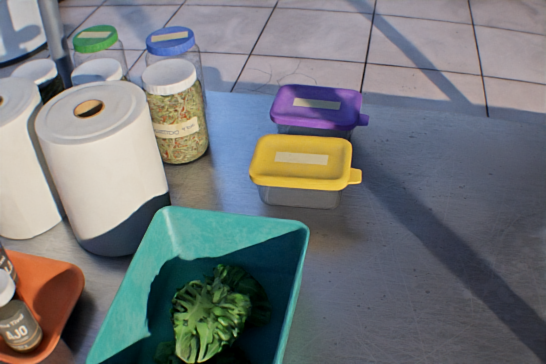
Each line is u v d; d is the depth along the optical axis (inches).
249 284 27.44
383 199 33.22
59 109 27.73
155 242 27.49
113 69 34.30
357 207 32.83
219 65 62.51
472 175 34.43
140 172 28.27
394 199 33.17
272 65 61.95
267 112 40.19
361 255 30.14
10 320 23.81
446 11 71.61
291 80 59.47
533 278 28.16
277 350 21.80
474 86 57.73
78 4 79.34
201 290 25.35
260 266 29.18
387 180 34.42
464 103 55.41
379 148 36.72
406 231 31.25
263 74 60.61
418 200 33.02
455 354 25.23
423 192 33.50
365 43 65.06
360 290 28.43
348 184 34.30
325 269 29.56
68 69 42.45
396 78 59.14
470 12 71.49
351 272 29.32
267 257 28.66
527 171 34.48
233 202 33.58
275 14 71.73
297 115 35.47
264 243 28.10
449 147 36.54
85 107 28.21
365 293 28.27
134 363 25.34
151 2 77.23
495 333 25.87
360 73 60.06
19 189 29.71
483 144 36.66
